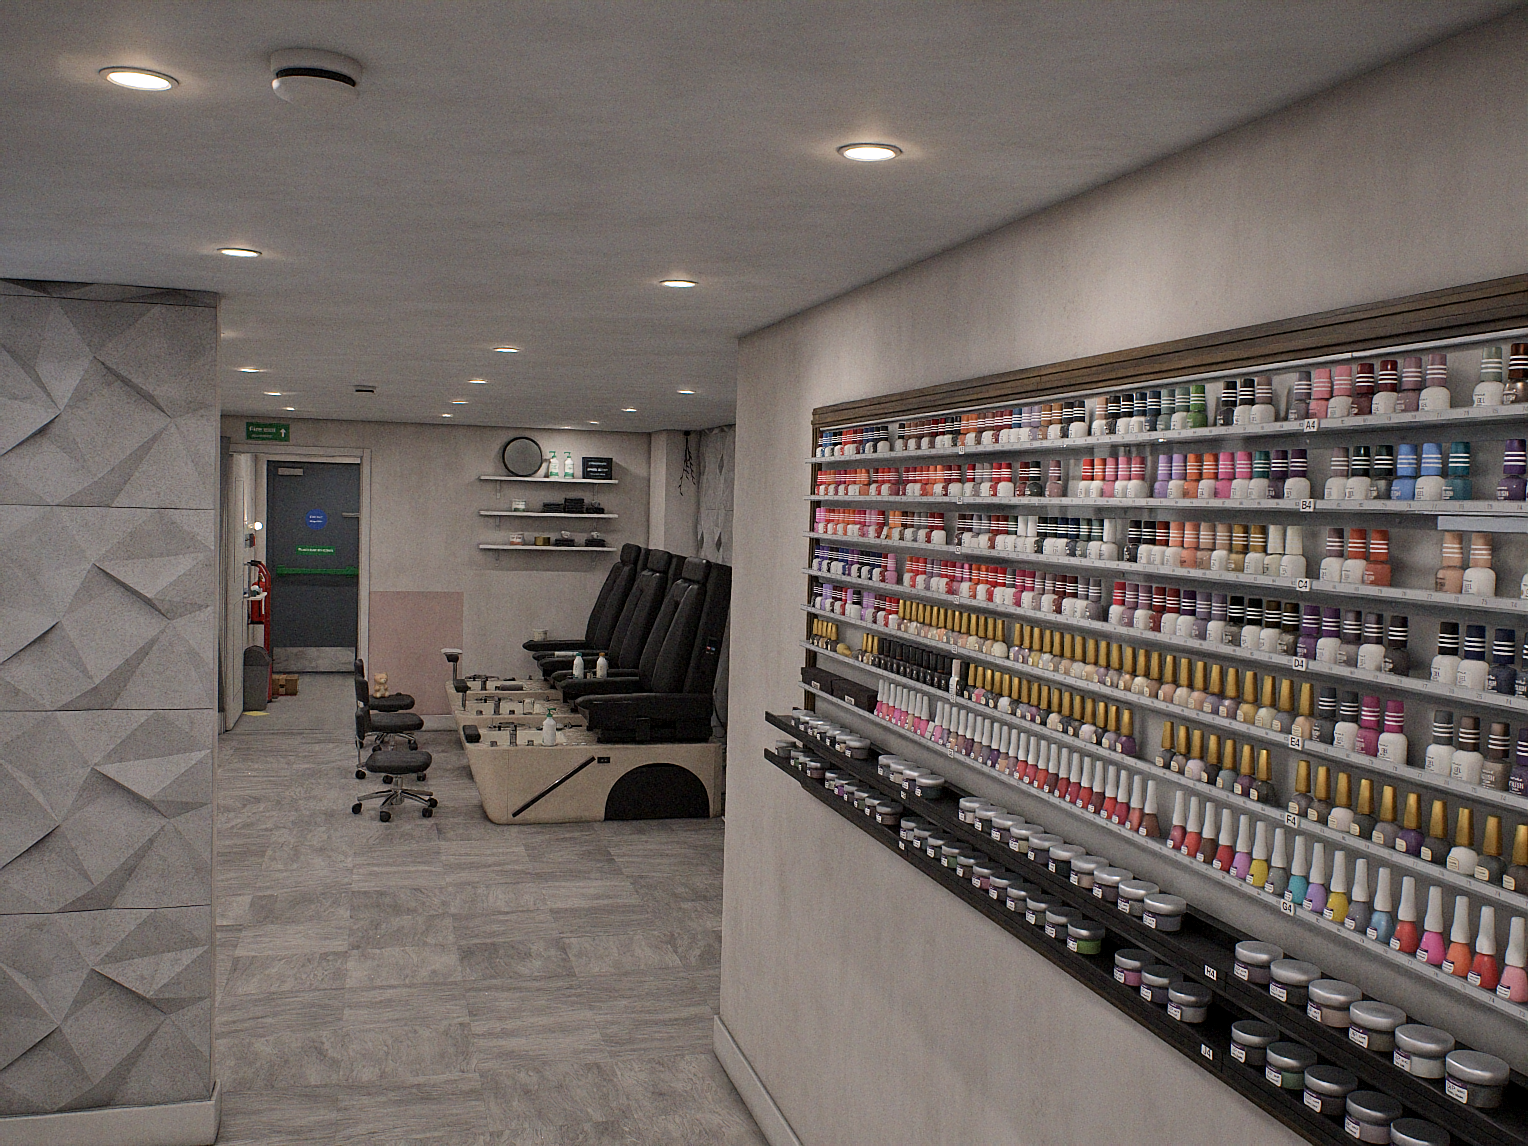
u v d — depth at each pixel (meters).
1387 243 1.570
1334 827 1.574
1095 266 2.211
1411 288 1.533
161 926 3.744
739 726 4.327
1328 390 1.620
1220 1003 1.806
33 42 1.634
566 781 7.643
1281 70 1.605
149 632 3.696
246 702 11.166
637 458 10.772
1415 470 1.485
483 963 5.320
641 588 9.175
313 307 3.944
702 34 1.539
